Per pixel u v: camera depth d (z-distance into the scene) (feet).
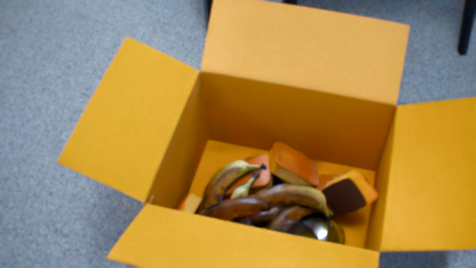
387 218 2.508
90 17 4.499
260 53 3.044
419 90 3.928
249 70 3.062
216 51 3.086
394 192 2.583
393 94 2.933
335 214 3.298
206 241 2.351
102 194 3.429
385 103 2.949
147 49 3.025
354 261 2.321
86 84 4.017
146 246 2.272
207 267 2.193
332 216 3.290
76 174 3.524
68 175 3.520
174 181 3.041
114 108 2.758
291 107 3.180
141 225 2.405
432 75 4.021
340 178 3.073
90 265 3.129
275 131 3.404
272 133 3.429
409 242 2.371
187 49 4.217
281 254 2.321
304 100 3.101
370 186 2.972
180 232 2.391
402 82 3.977
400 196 2.552
